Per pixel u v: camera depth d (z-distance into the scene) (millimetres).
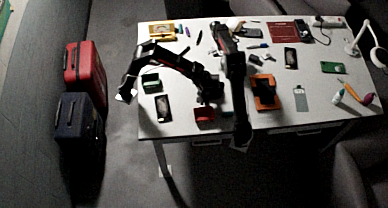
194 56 1753
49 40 1936
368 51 2861
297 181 2231
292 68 1718
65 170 2055
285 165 2293
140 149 2343
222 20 1890
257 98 1607
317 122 1568
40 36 1779
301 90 1656
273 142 2385
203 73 1371
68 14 2347
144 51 1288
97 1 3113
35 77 1692
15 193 1277
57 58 2087
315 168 1898
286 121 1567
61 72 2161
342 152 1583
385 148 1646
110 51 2787
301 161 2308
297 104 1615
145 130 1533
